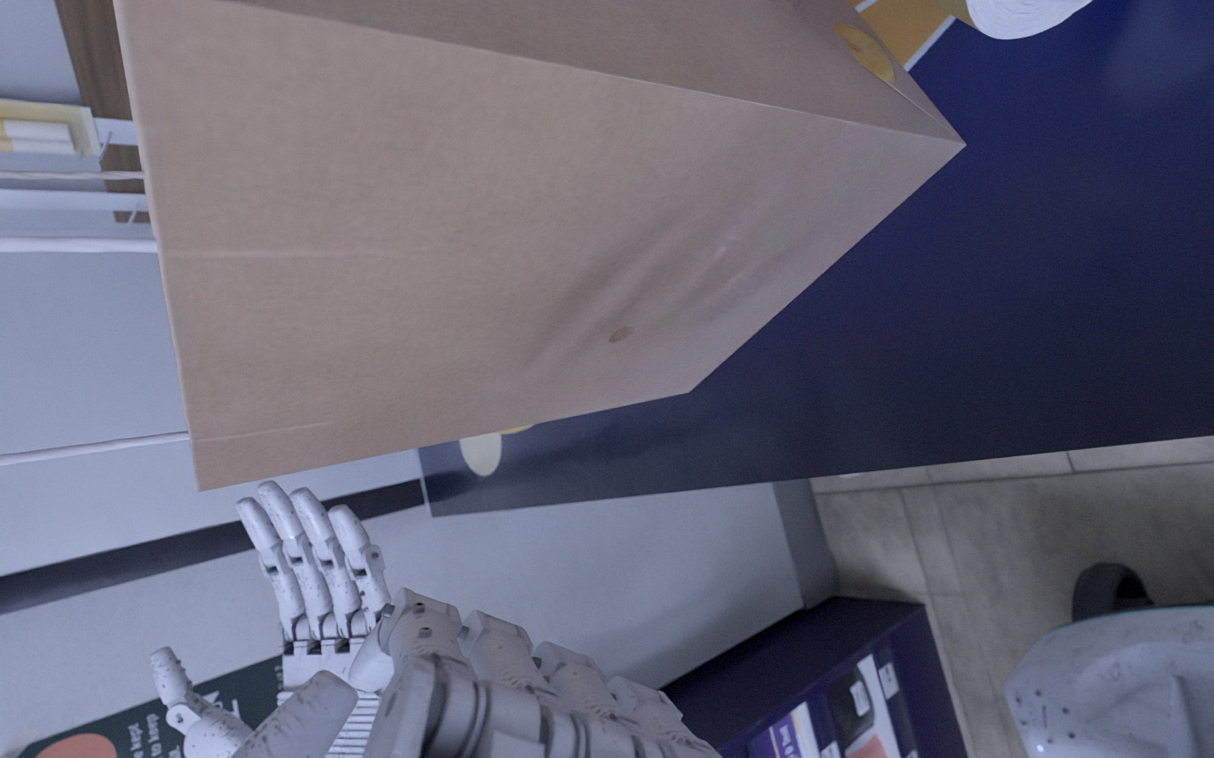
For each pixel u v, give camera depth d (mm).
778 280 285
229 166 119
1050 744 728
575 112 143
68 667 676
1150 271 201
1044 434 232
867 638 1130
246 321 161
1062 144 215
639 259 216
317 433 234
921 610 1219
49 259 712
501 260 183
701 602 1176
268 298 157
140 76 99
